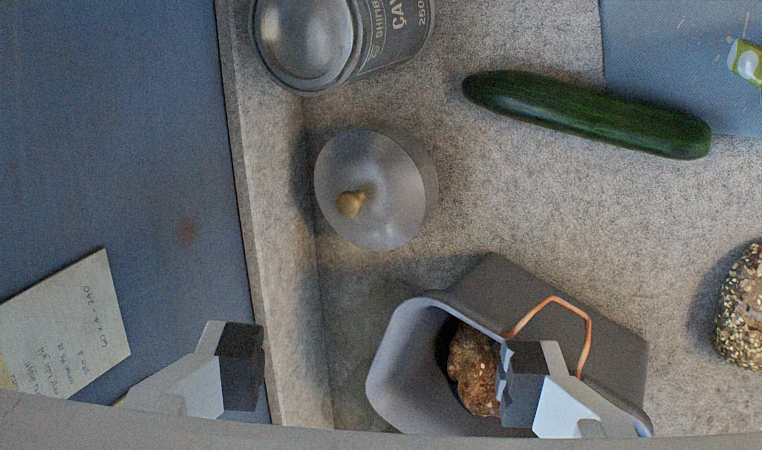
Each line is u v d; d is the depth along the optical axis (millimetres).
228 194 573
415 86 553
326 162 544
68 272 423
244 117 543
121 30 438
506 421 164
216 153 551
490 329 450
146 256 495
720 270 479
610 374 469
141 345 501
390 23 457
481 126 538
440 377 549
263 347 634
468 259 590
